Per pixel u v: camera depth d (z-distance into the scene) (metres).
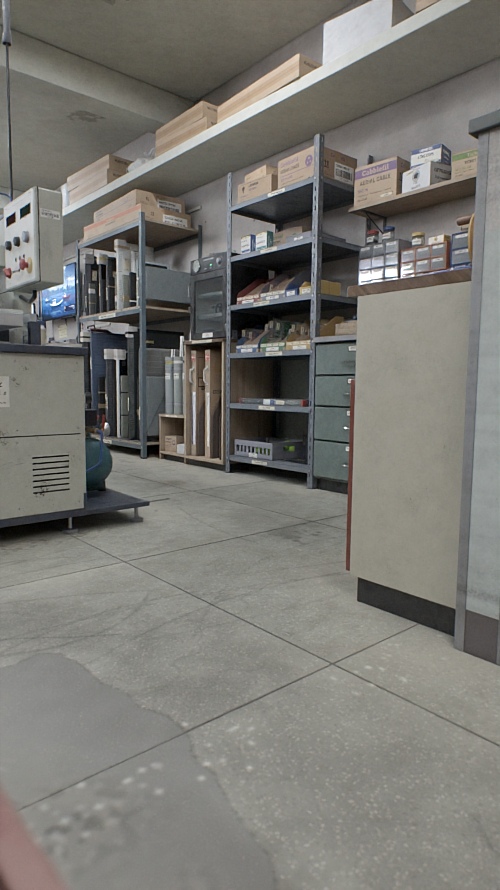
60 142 5.527
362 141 3.469
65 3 3.501
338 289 3.380
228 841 0.748
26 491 2.119
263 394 4.082
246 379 3.968
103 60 4.115
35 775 0.870
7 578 1.742
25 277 2.205
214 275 3.904
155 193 4.891
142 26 3.719
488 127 1.169
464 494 1.265
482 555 1.243
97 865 0.709
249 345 3.693
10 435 2.065
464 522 1.269
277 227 4.015
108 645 1.304
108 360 4.972
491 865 0.715
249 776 0.873
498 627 1.223
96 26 3.724
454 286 1.311
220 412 4.076
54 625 1.408
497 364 1.193
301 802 0.820
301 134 3.711
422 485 1.405
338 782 0.862
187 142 3.977
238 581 1.737
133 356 4.649
